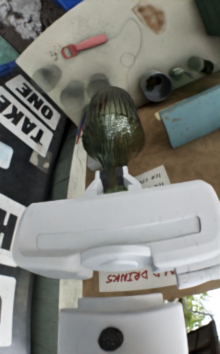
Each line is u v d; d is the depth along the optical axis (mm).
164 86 467
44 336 330
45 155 735
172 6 256
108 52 393
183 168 314
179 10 262
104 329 51
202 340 1426
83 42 353
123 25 321
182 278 89
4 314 284
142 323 53
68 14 285
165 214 116
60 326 65
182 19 286
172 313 59
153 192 133
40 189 626
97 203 138
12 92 650
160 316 56
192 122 295
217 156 276
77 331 55
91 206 137
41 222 135
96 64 424
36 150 688
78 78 460
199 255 88
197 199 118
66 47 370
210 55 368
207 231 97
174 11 268
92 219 127
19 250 109
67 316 64
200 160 298
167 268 99
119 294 247
